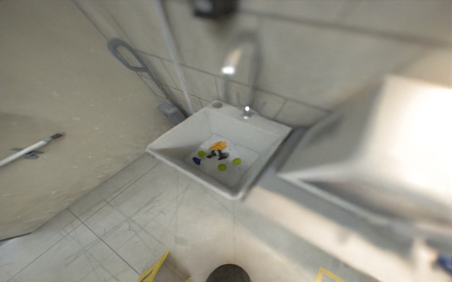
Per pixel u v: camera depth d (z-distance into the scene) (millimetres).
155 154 462
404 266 280
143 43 517
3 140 586
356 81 282
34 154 655
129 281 850
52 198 936
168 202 1117
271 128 538
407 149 142
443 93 201
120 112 906
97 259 906
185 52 450
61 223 1018
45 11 466
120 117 929
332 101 351
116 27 508
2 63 468
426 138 151
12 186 718
